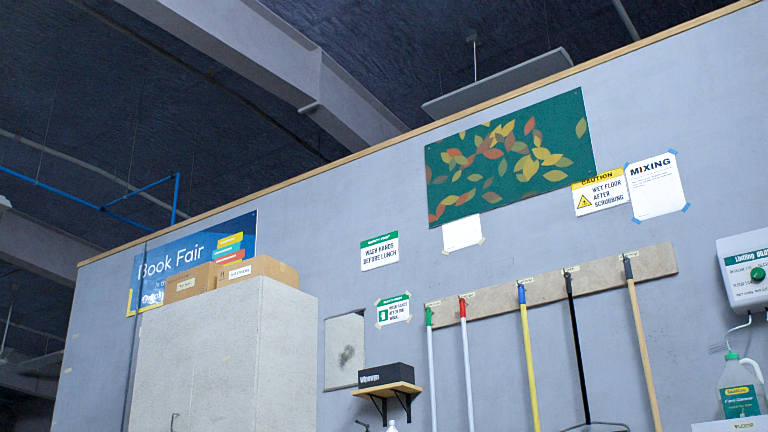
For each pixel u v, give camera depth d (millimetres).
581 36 6048
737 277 2687
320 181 4359
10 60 6080
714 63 3173
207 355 3699
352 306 3865
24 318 11797
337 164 4312
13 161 7639
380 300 3767
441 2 5727
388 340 3649
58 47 5964
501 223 3511
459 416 3272
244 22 5533
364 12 5806
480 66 6382
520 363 3193
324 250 4133
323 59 6293
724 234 2888
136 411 3862
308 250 4207
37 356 13445
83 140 7339
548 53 5345
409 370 3436
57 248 9086
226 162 7745
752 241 2715
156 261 5007
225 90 6369
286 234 4364
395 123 7093
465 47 6173
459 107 5882
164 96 6712
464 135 3825
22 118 6898
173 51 6109
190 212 8699
